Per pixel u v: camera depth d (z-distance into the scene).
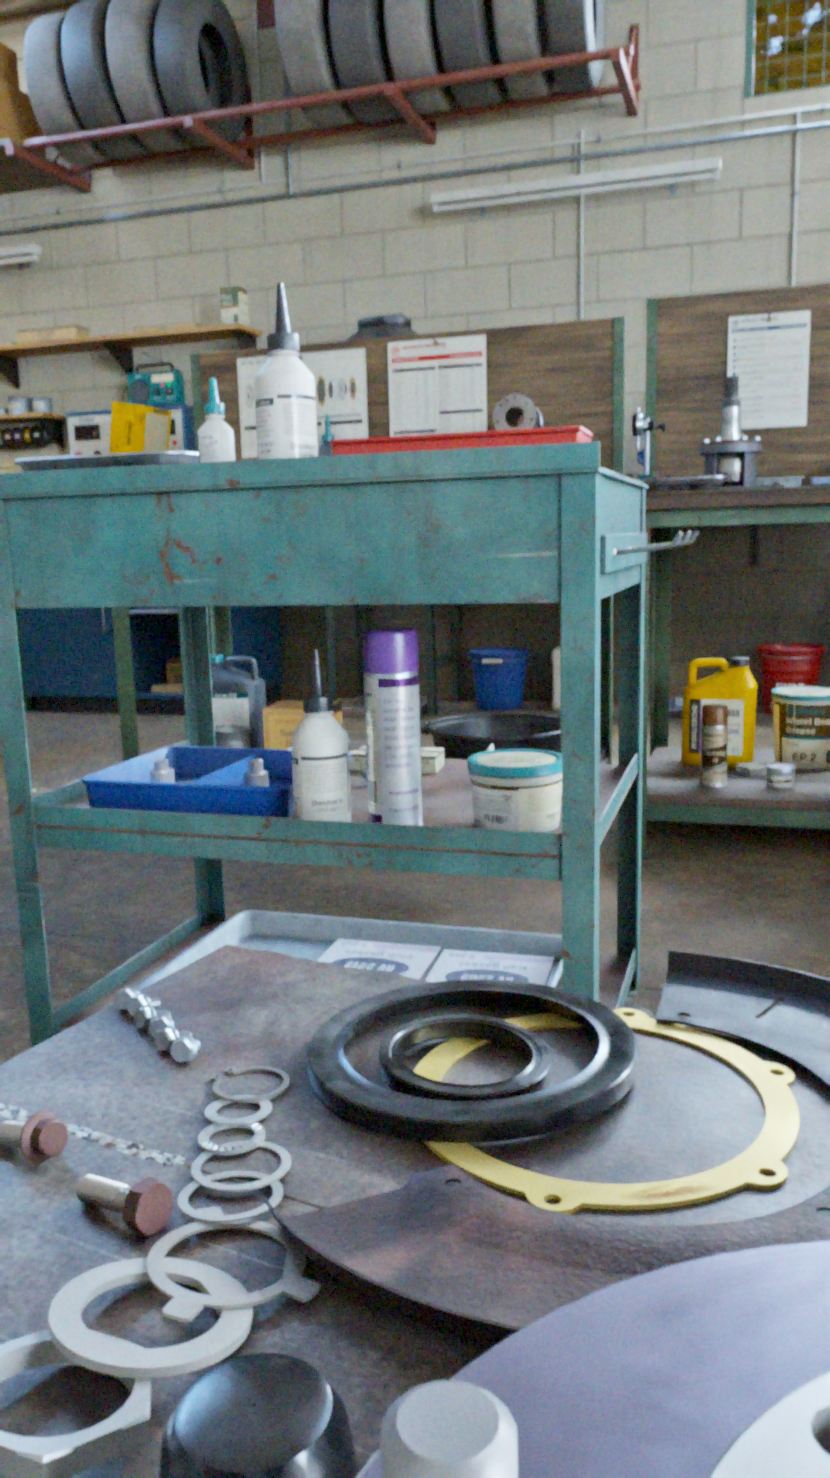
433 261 5.138
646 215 4.828
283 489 1.224
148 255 5.551
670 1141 0.450
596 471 1.113
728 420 2.680
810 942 2.157
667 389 3.133
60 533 1.318
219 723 3.423
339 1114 0.475
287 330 1.244
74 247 5.663
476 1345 0.339
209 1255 0.386
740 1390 0.170
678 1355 0.178
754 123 4.639
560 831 1.302
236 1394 0.283
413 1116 0.451
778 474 3.087
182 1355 0.324
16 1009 1.950
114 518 1.293
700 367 3.096
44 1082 0.514
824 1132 0.453
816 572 4.890
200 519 1.260
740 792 2.714
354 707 5.043
